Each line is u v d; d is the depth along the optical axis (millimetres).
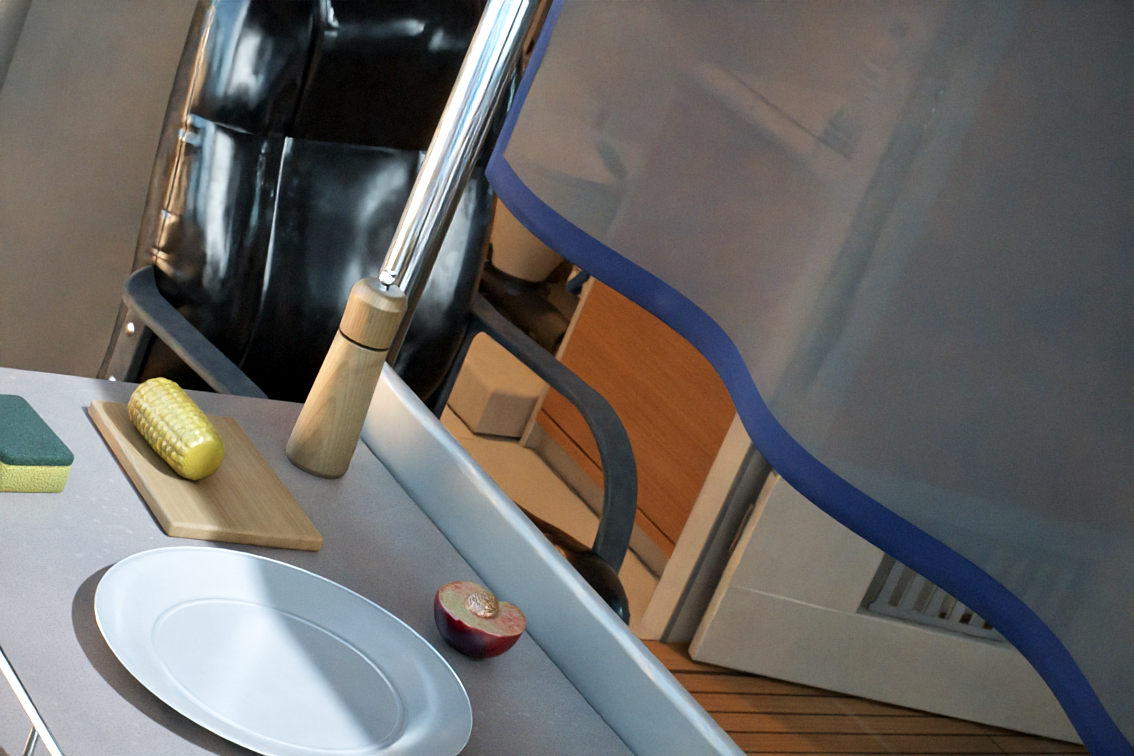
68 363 3422
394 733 1766
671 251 2018
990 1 1702
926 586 4596
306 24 2945
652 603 4322
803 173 1913
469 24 3105
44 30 3155
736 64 1972
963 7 1726
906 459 1745
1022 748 4474
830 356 1790
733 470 4198
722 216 1986
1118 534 1626
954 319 1718
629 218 2038
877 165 1784
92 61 3213
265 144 2960
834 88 1898
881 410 1754
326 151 3068
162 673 1714
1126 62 1635
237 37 2888
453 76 3117
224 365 2829
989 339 1705
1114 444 1646
